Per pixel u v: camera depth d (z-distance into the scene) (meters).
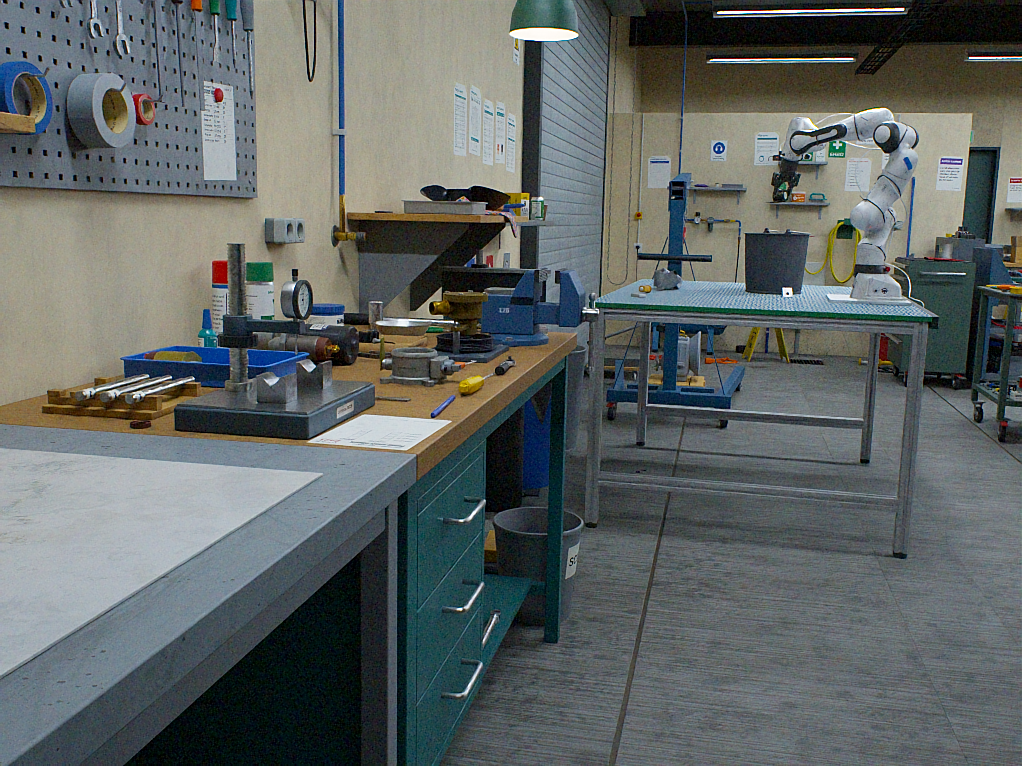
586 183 7.587
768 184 9.220
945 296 7.431
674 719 2.472
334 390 1.590
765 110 12.242
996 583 3.465
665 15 10.688
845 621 3.104
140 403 1.542
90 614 0.787
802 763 2.284
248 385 1.566
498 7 4.834
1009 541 3.931
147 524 1.014
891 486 4.715
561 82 6.208
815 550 3.770
